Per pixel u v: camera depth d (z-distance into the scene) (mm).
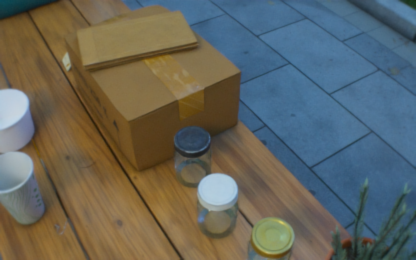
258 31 2501
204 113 766
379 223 1604
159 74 743
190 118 751
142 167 762
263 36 2466
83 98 902
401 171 1780
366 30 2528
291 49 2379
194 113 748
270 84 2169
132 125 681
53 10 1160
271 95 2111
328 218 699
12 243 662
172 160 786
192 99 722
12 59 1004
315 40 2445
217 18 2599
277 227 583
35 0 1154
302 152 1856
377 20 2614
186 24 829
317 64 2287
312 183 1741
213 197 618
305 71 2243
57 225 688
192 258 651
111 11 1148
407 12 2475
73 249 658
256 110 2037
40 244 663
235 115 825
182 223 694
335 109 2044
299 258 649
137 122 682
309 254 654
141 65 762
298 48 2387
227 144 813
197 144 688
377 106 2061
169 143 761
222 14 2632
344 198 1688
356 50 2384
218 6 2701
